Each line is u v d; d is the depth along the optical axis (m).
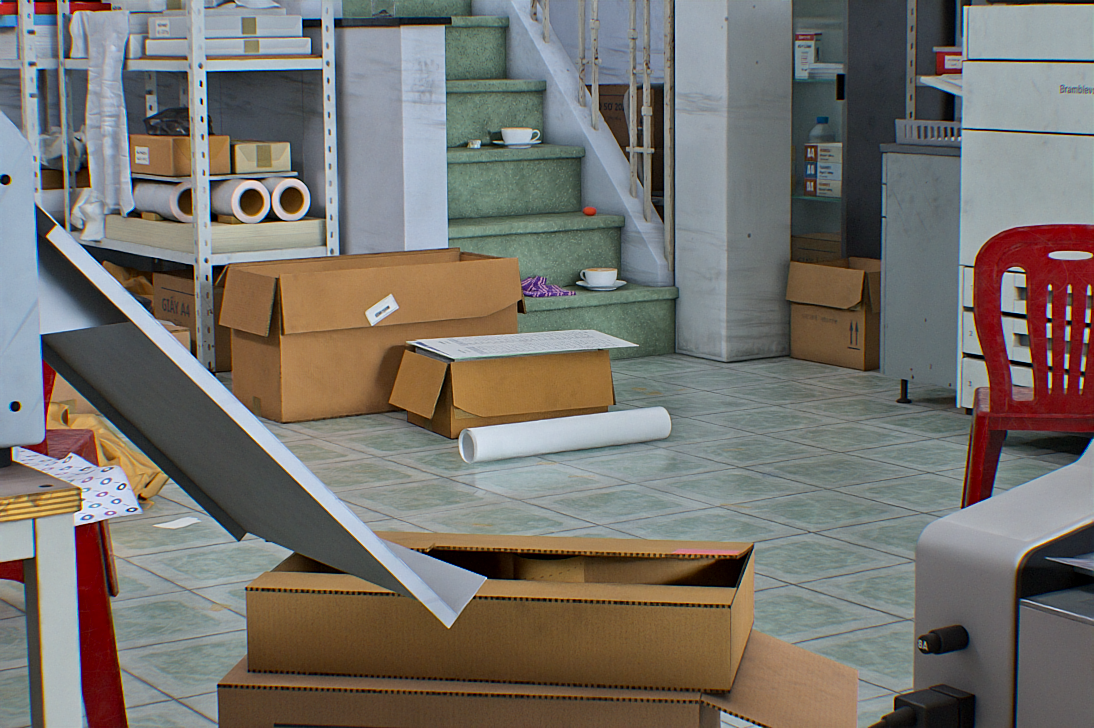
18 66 7.155
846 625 3.745
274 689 2.508
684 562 2.757
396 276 5.809
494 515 4.615
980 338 3.983
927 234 5.755
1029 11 5.026
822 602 3.896
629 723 2.456
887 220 5.876
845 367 6.551
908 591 3.965
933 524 1.449
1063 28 4.947
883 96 6.953
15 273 1.377
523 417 5.543
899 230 5.841
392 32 6.323
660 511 4.639
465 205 6.893
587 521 4.555
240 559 4.249
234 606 3.903
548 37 7.297
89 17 6.905
